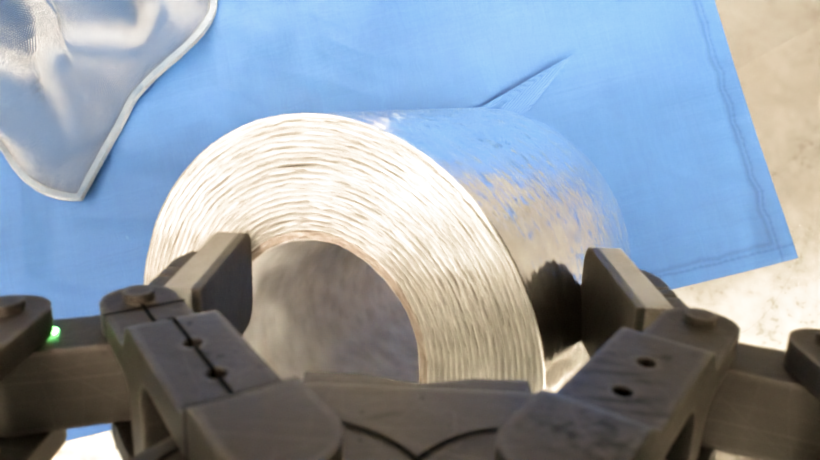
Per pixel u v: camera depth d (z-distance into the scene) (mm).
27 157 306
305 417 67
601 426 67
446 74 316
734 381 105
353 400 86
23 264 317
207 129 320
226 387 76
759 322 298
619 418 69
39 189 308
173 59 310
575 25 316
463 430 80
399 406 85
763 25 314
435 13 321
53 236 317
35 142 304
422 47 319
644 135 309
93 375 107
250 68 322
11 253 317
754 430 106
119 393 109
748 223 302
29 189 321
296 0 325
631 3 316
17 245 318
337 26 322
